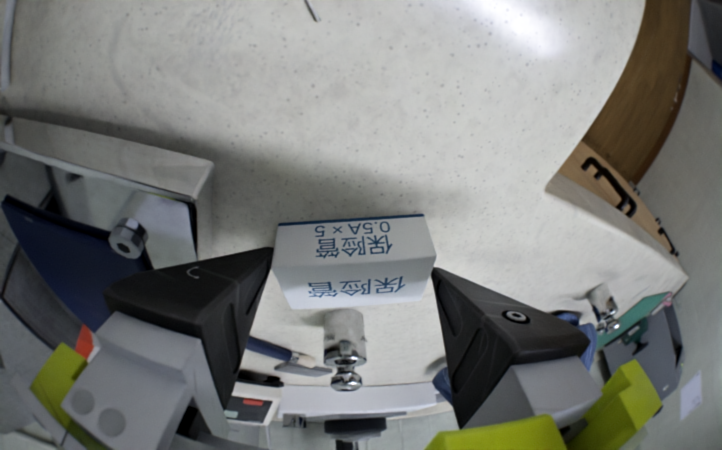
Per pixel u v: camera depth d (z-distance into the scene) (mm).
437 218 113
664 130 913
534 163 93
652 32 493
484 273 150
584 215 119
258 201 101
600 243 141
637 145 1056
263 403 283
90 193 55
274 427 501
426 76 70
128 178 55
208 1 51
